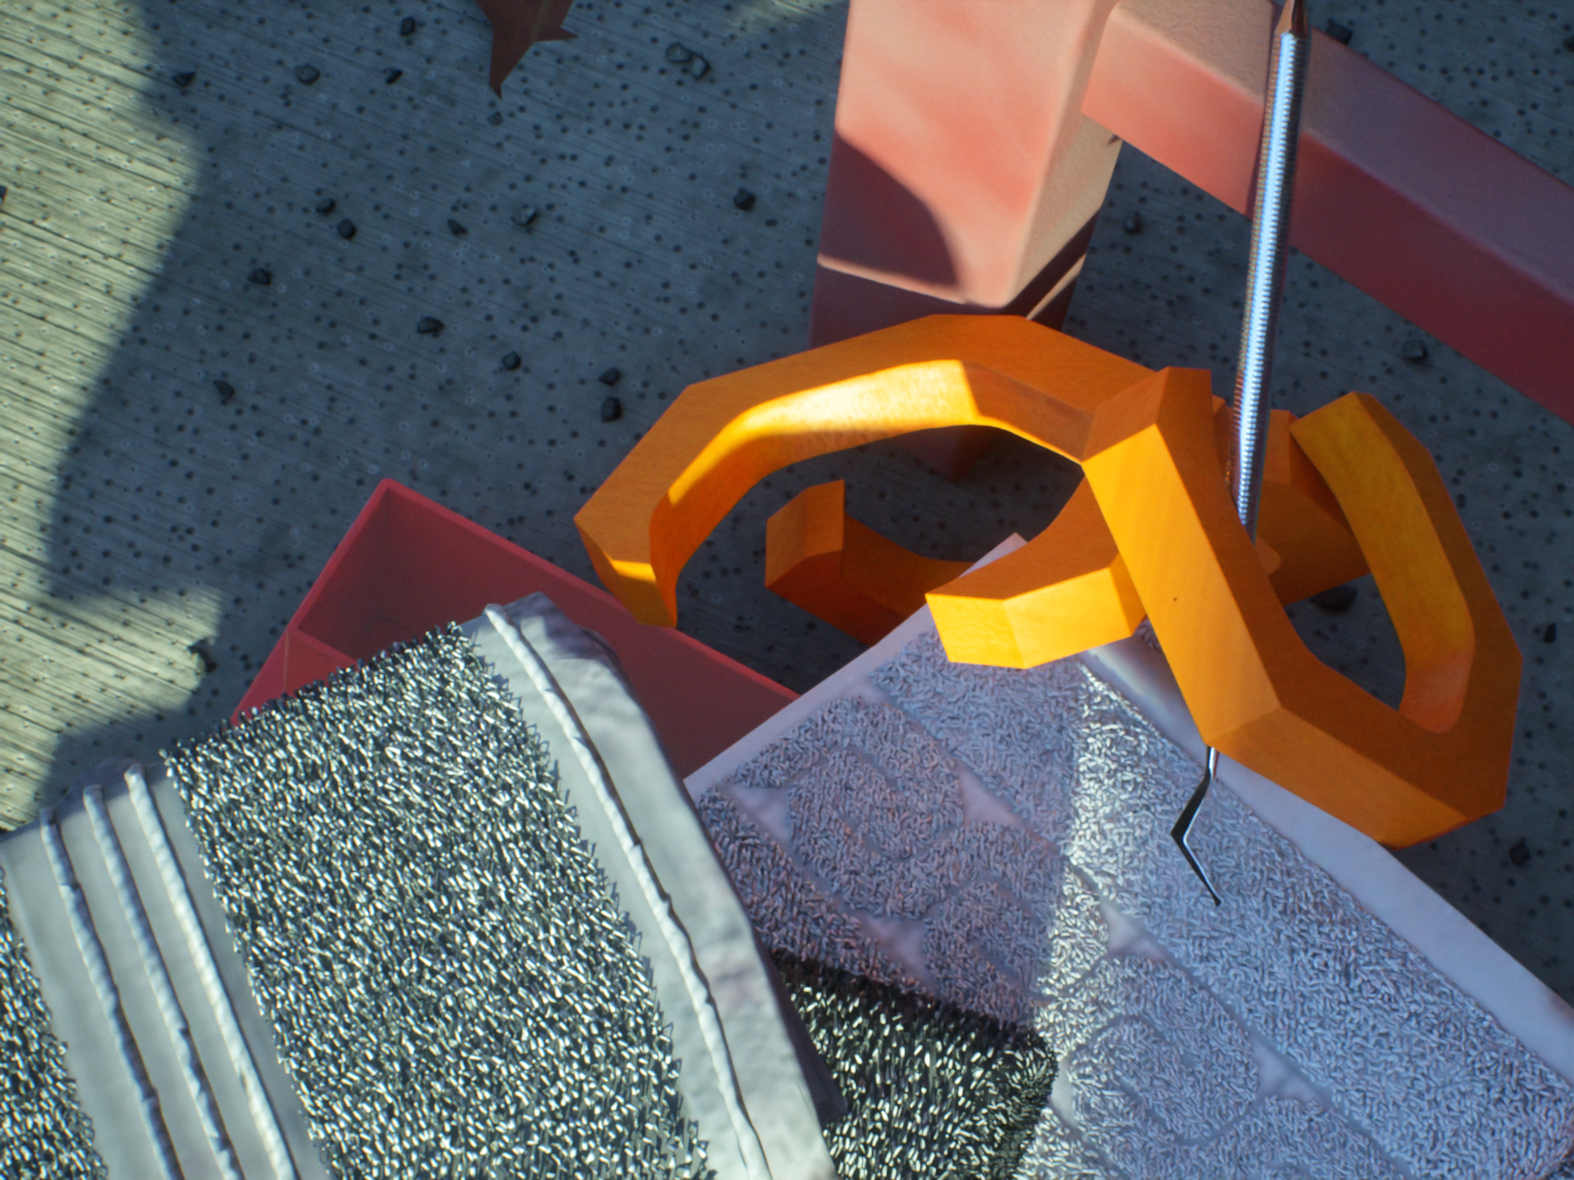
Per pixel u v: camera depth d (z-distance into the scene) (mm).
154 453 696
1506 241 510
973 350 607
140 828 466
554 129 724
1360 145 515
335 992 447
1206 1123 520
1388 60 734
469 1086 435
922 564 670
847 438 619
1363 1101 519
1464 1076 521
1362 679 684
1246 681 509
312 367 703
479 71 728
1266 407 522
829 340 674
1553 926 667
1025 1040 496
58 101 724
